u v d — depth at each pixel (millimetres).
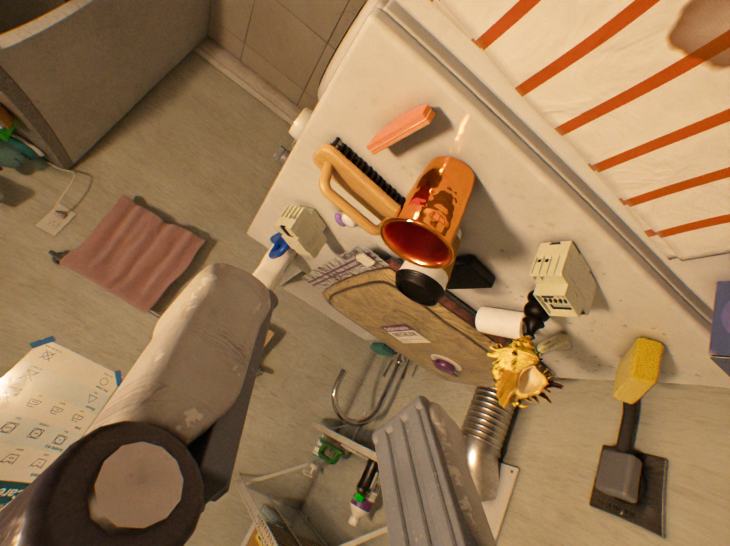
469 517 63
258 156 1859
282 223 634
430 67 348
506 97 334
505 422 951
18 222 1412
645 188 340
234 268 64
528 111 335
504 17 276
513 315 621
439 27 308
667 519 635
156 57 1548
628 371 527
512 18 274
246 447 1610
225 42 1832
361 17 624
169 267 1524
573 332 617
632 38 254
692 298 473
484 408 958
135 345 1502
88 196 1519
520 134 385
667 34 246
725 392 665
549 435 891
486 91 374
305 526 1534
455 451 75
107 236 1456
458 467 72
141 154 1634
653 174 325
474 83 368
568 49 275
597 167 346
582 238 434
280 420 1688
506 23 279
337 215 617
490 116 370
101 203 1536
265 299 62
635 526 658
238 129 1840
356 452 1300
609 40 260
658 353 515
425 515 66
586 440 810
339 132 469
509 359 510
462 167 414
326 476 1634
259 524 1230
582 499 746
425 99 374
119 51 1320
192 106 1764
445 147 413
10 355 1341
